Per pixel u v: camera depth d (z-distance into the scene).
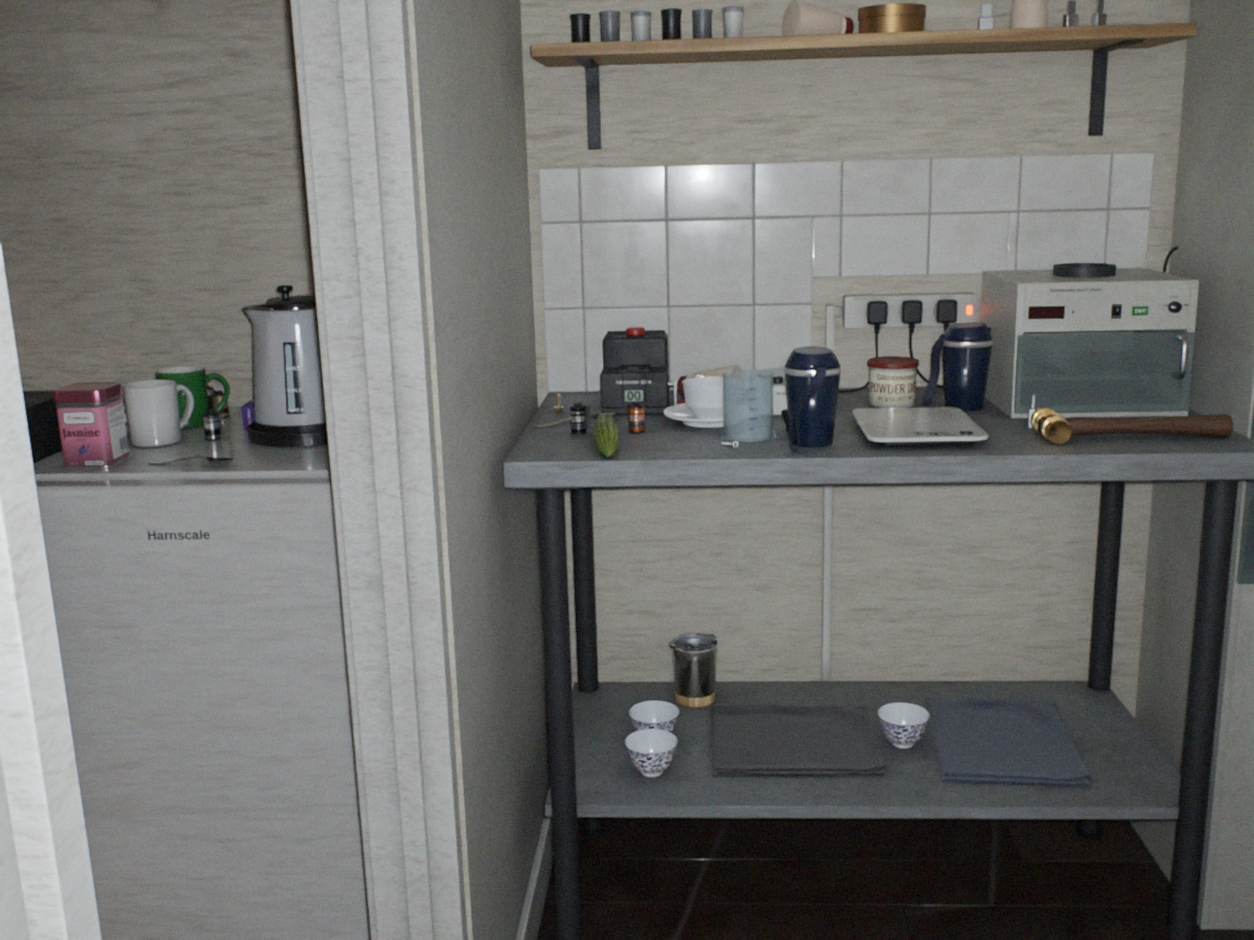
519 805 1.967
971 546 2.277
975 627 2.314
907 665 2.339
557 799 1.871
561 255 2.185
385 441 1.336
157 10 2.127
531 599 2.137
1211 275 1.961
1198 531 2.025
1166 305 1.861
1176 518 2.118
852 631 2.329
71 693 1.771
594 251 2.180
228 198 2.198
